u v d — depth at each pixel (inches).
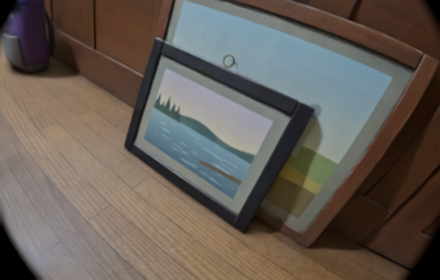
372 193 16.08
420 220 14.76
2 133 18.71
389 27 11.74
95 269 12.42
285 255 16.58
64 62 34.09
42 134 20.39
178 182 19.37
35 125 21.09
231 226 17.74
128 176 19.29
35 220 13.55
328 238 18.78
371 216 16.77
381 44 11.69
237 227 17.37
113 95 29.52
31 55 27.44
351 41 12.50
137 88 26.07
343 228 18.67
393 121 12.35
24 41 25.66
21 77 27.64
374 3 11.66
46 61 30.17
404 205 15.17
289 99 14.37
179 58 17.62
